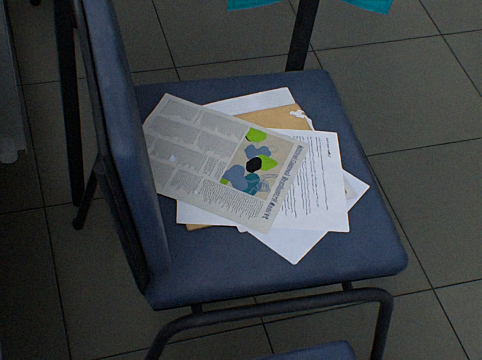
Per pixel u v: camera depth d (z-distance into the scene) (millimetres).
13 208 1826
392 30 2369
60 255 1762
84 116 2024
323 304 1269
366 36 2340
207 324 1228
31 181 1879
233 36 2277
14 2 2262
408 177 2016
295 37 1629
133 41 2218
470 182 2028
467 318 1777
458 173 2043
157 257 1087
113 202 1025
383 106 2165
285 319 1723
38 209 1832
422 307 1781
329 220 1308
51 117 2010
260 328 1703
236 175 1341
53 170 1906
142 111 1417
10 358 1602
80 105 2046
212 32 2278
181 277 1212
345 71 2236
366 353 1695
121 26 2250
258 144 1391
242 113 1434
